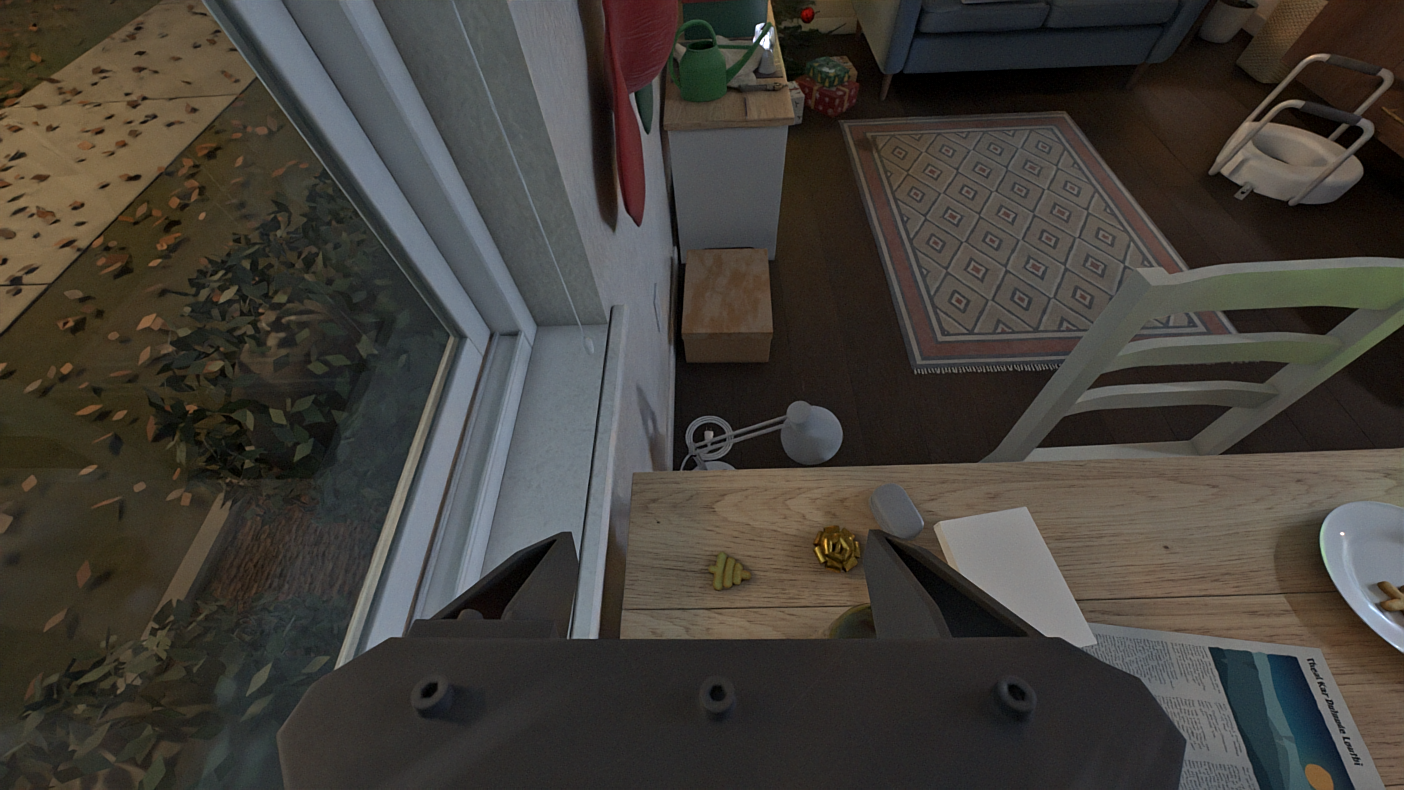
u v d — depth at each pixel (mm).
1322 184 1799
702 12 1636
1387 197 1930
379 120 404
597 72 665
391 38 386
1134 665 477
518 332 637
